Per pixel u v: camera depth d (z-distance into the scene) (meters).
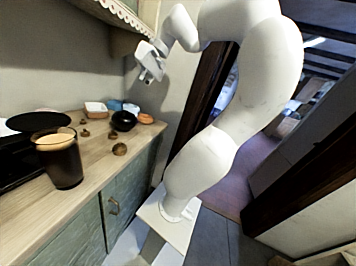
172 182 0.252
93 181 0.309
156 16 0.510
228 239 1.027
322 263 0.880
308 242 0.912
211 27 0.270
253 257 0.964
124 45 0.605
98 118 0.581
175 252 0.847
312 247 0.921
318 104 1.148
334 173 0.646
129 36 0.579
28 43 0.375
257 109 0.187
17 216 0.215
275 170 1.329
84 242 0.378
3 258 0.174
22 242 0.192
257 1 0.193
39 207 0.235
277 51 0.148
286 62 0.147
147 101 0.837
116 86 0.784
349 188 0.660
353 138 0.629
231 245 0.993
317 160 0.754
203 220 1.105
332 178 0.656
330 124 0.972
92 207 0.342
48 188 0.267
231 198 1.418
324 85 3.625
